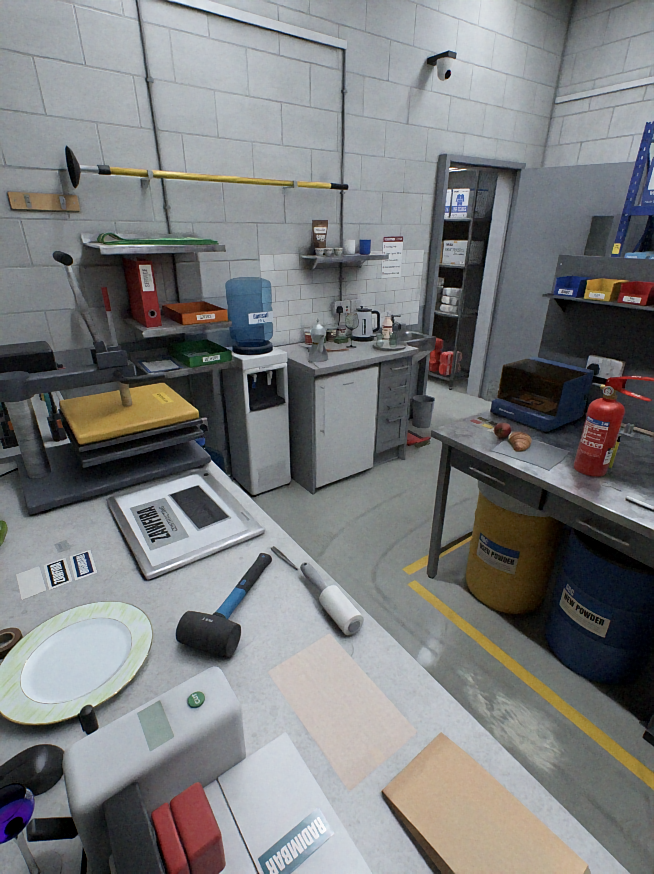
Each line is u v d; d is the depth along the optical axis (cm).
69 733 77.9
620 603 168.4
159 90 230.9
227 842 57.6
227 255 278.6
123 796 53.7
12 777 69.0
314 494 311.7
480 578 219.4
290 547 121.8
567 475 168.5
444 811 65.9
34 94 205.0
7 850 64.0
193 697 63.0
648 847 139.0
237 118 256.2
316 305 328.7
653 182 321.5
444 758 73.1
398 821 66.9
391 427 336.9
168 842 50.2
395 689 85.3
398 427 341.6
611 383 157.3
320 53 271.0
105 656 90.5
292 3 253.4
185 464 155.9
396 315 365.4
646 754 162.4
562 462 177.7
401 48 300.2
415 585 234.3
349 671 88.4
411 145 330.1
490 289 446.9
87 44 209.7
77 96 213.5
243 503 140.7
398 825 66.5
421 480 330.2
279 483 315.7
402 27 295.8
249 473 300.1
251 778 64.1
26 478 145.6
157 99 231.7
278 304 310.3
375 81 297.2
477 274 502.3
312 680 86.6
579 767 158.0
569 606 184.6
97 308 247.2
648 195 325.5
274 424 295.8
